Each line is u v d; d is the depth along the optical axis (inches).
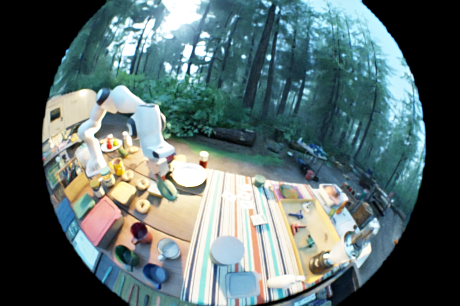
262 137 217.97
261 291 5.71
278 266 10.49
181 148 110.42
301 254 12.16
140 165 26.18
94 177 12.54
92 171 12.69
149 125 10.67
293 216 22.76
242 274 7.92
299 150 200.82
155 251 9.02
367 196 77.53
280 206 24.93
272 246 14.99
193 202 22.18
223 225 18.66
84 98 33.30
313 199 28.01
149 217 14.48
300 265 9.04
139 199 16.83
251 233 17.82
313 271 6.97
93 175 12.66
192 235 14.85
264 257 12.65
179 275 6.78
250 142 154.31
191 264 9.44
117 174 18.34
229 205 24.04
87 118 46.67
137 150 31.13
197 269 8.87
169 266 7.65
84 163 11.44
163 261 8.02
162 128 16.00
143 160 28.08
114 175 17.93
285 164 133.83
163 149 11.94
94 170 13.44
